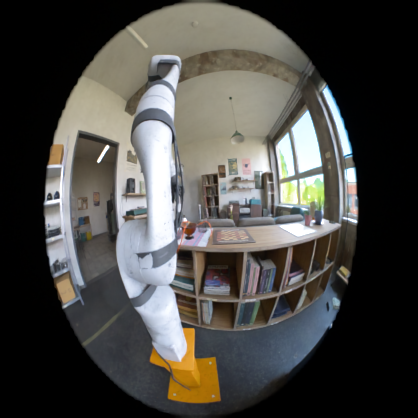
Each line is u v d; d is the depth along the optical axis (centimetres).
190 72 108.4
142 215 181.3
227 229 90.6
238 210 358.7
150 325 11.6
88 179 242.4
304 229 51.6
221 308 86.0
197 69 103.4
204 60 85.6
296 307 41.1
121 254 10.7
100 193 330.3
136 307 11.3
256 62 65.8
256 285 56.2
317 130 57.7
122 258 10.7
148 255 10.8
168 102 13.7
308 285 48.9
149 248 10.9
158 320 11.9
